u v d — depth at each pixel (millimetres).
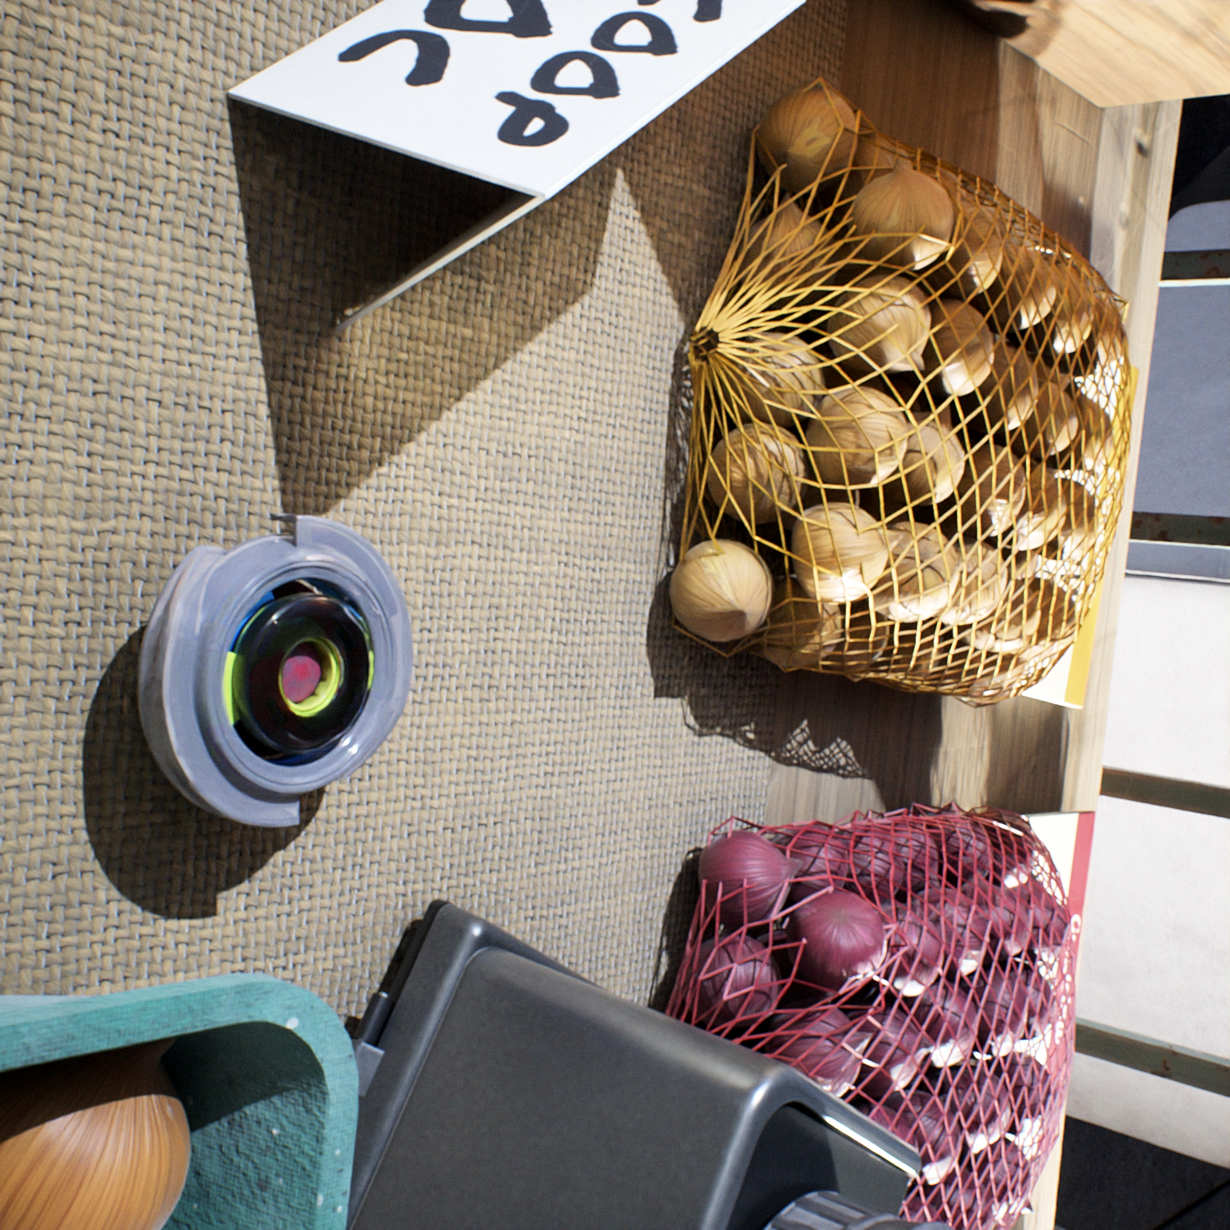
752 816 383
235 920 267
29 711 234
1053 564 481
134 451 243
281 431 264
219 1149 206
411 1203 264
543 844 325
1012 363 355
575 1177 251
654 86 245
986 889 405
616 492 332
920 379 336
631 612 340
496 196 297
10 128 224
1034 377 378
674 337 342
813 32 369
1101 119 492
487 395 300
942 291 358
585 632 329
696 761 363
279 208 259
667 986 363
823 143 340
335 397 272
